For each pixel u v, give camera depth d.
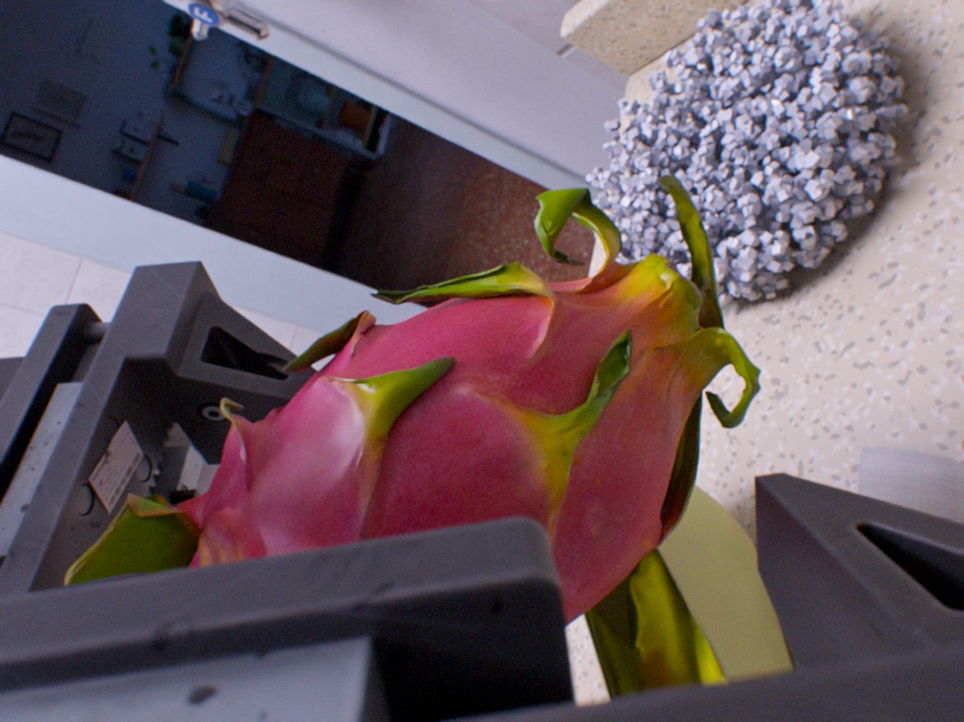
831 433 0.228
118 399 0.148
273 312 1.502
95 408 0.143
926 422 0.203
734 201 0.266
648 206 0.279
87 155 4.137
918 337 0.212
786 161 0.245
